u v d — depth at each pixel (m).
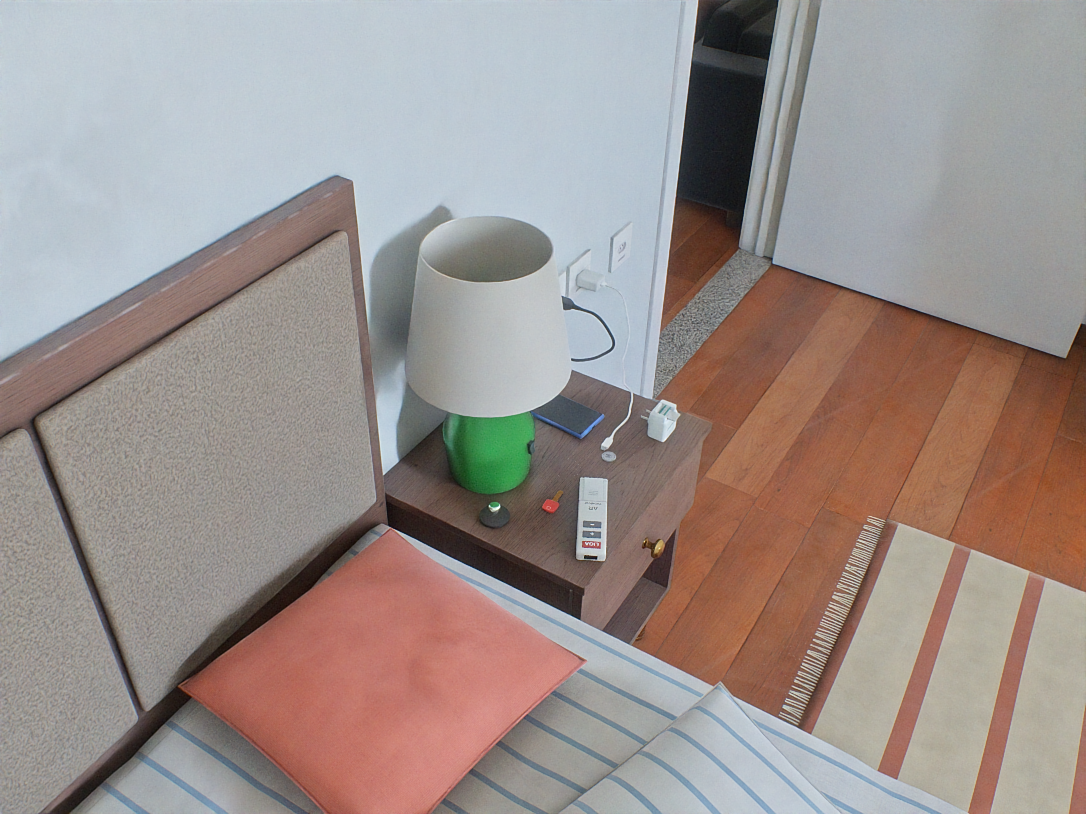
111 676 1.169
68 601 1.070
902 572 2.233
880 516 2.376
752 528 2.336
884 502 2.414
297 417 1.302
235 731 1.264
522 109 1.611
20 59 0.870
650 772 1.122
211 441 1.176
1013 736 1.914
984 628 2.115
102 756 1.229
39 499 0.990
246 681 1.223
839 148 2.935
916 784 1.832
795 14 2.848
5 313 0.943
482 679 1.221
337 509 1.460
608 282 2.161
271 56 1.116
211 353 1.126
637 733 1.277
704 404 2.694
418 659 1.235
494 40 1.477
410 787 1.126
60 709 1.116
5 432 0.949
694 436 1.722
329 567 1.527
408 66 1.327
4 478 0.946
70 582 1.063
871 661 2.043
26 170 0.911
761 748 1.166
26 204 0.923
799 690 1.991
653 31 1.924
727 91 3.150
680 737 1.169
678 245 3.354
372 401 1.470
